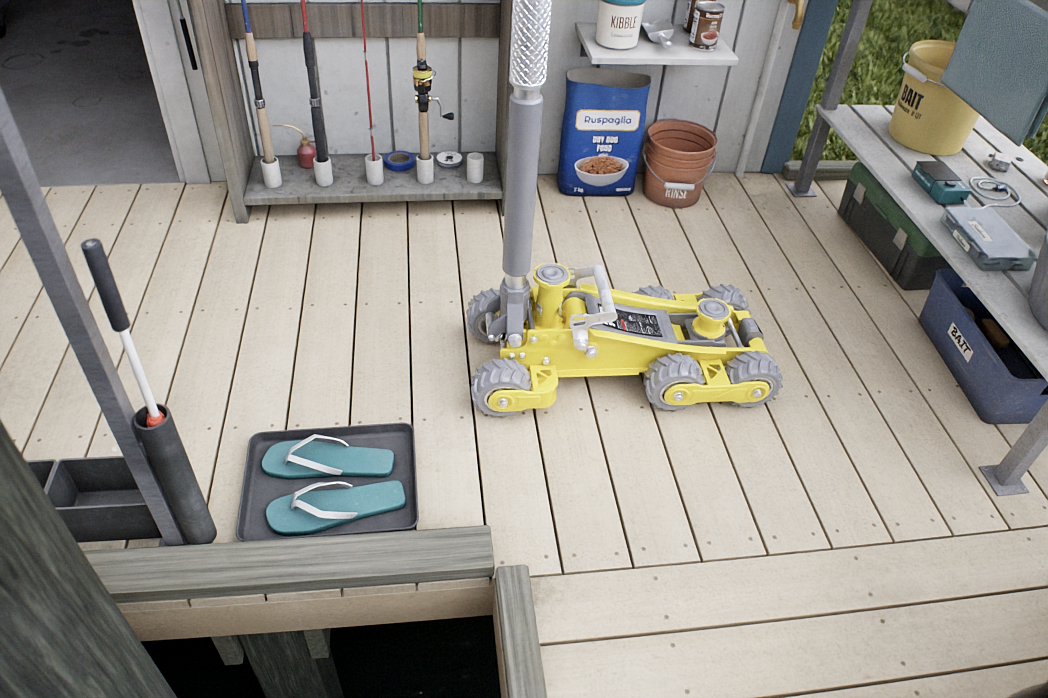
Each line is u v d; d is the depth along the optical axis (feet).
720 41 6.862
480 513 4.933
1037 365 4.875
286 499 4.846
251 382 5.657
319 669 5.601
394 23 6.740
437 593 4.640
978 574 4.780
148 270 6.549
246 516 4.779
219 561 4.403
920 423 5.729
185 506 4.232
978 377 5.791
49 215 3.034
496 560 4.688
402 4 6.642
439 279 6.674
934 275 6.851
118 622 3.373
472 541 4.607
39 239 3.012
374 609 4.682
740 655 4.318
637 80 7.319
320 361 5.858
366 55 6.497
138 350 5.832
